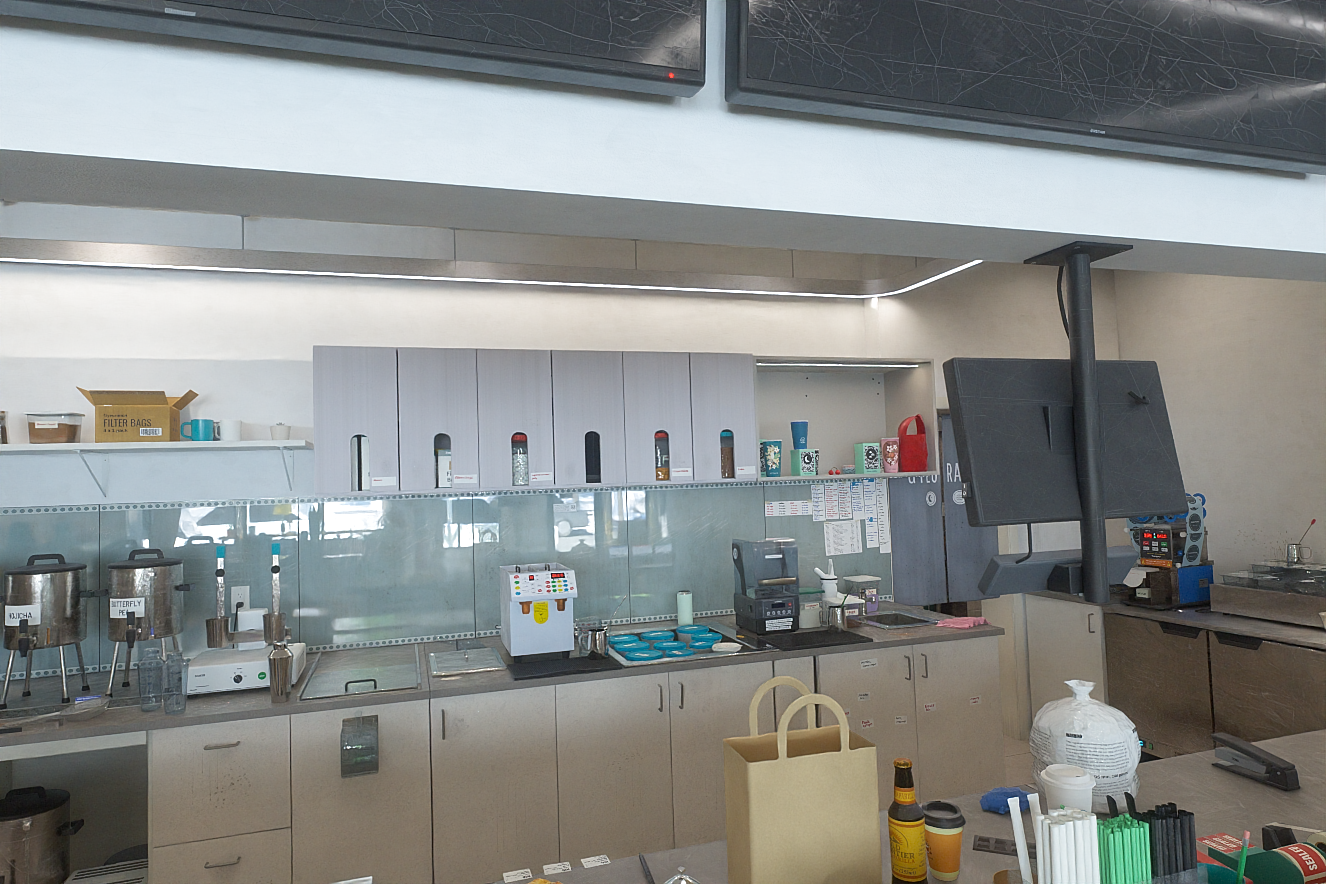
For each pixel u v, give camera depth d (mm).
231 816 2714
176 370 3559
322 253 3778
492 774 2982
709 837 3227
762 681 3335
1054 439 1146
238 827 2718
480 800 2964
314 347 3307
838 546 4510
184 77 745
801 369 4363
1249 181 1167
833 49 872
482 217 919
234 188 806
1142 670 4118
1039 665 4775
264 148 763
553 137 850
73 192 803
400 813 2877
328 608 3685
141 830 3162
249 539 3601
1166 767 1927
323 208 872
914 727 3546
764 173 925
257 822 2737
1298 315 4185
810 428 4490
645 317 4405
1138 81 1004
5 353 3493
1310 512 4146
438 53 755
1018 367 1160
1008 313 4978
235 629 3564
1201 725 3817
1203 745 3810
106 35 727
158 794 2652
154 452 3515
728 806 1424
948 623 3778
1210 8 1029
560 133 853
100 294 3615
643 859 1517
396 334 3998
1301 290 4169
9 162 726
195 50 749
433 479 3423
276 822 2754
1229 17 1040
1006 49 940
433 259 3932
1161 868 1141
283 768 2770
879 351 4687
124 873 2762
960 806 1744
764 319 4627
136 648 3444
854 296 4678
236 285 3788
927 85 912
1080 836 1100
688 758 3219
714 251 4554
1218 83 1044
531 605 3303
